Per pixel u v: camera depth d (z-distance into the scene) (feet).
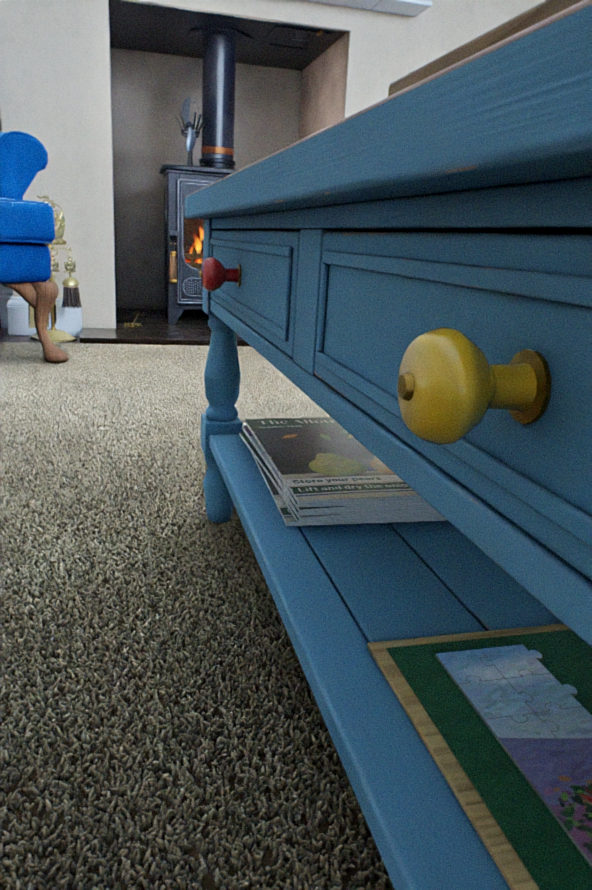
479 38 0.966
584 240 0.546
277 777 1.692
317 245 1.279
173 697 1.972
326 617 1.593
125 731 1.825
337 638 1.512
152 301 11.168
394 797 1.085
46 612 2.365
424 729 1.223
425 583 1.782
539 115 0.459
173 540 2.964
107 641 2.222
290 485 2.116
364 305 1.039
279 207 1.413
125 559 2.787
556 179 0.584
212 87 9.052
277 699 2.004
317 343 1.258
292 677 2.082
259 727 1.889
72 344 7.605
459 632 1.563
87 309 8.669
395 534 2.073
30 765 1.699
